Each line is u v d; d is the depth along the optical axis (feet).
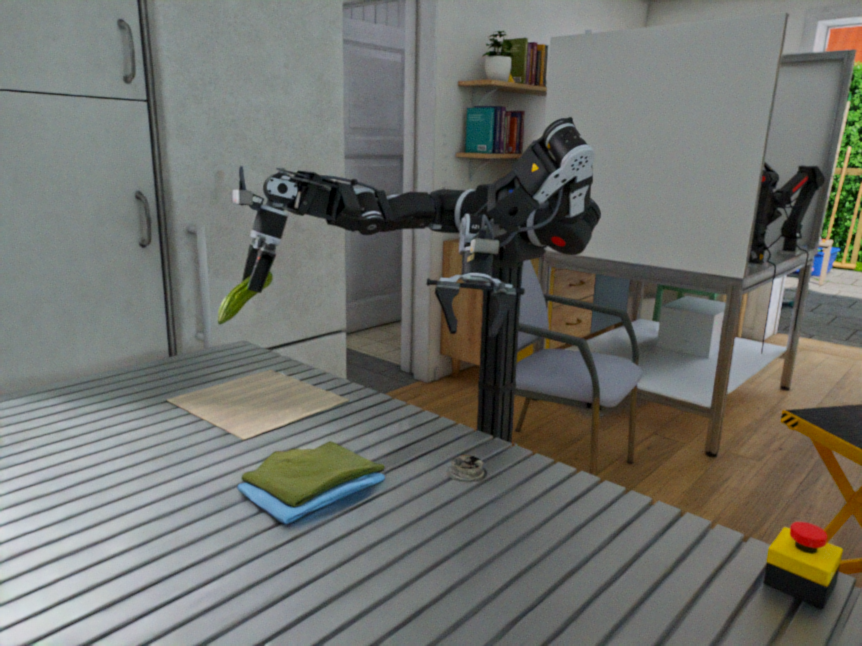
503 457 3.900
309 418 4.372
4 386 5.217
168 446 3.936
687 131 8.998
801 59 11.379
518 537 3.123
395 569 2.860
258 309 6.562
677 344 11.954
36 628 2.495
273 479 3.415
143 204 5.751
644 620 2.604
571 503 3.476
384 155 15.008
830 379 13.073
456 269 11.747
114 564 2.860
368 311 15.556
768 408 11.518
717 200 8.896
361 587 2.742
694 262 9.240
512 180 3.912
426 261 11.726
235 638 2.455
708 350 11.604
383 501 3.391
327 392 4.803
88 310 5.575
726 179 8.776
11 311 5.152
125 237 5.689
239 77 5.947
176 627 2.525
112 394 4.698
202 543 3.013
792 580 2.760
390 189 15.349
